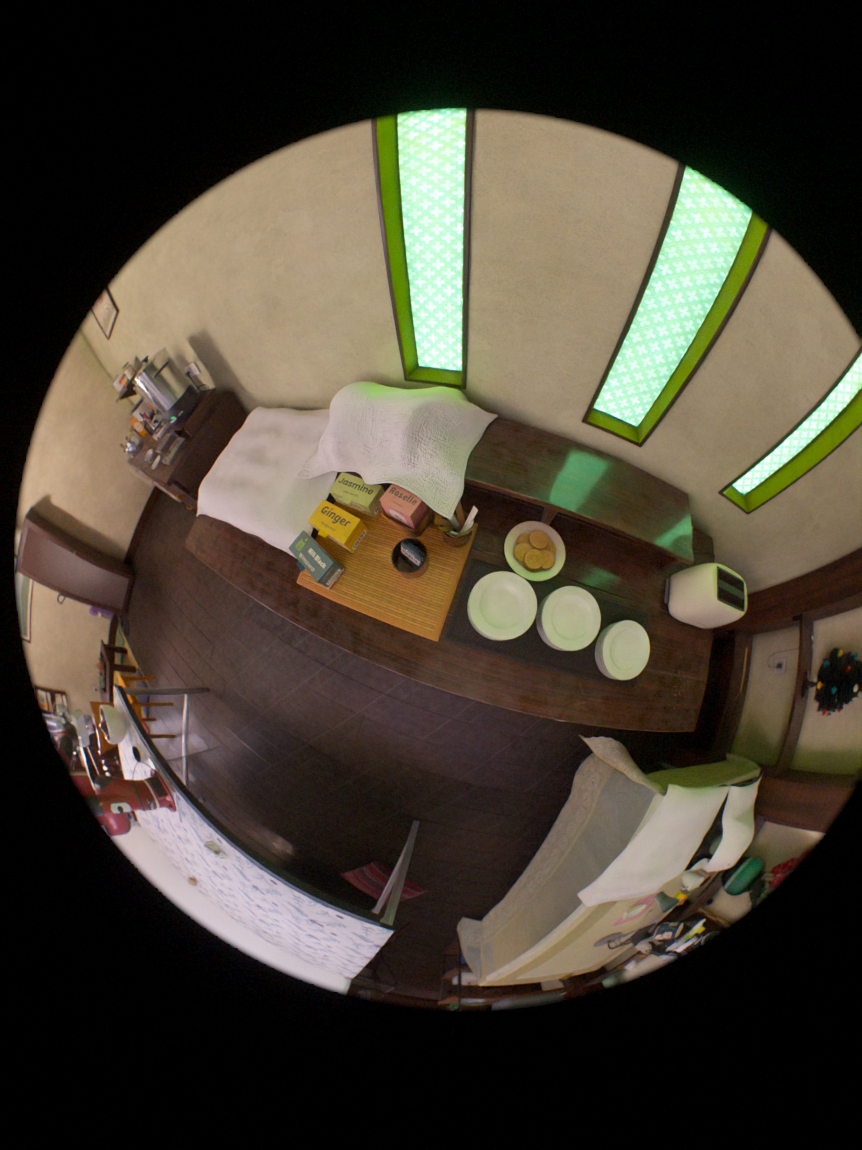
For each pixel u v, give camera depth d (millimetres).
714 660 1219
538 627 602
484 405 689
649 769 1012
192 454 694
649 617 636
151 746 296
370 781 1020
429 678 589
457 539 631
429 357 635
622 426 610
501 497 746
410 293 430
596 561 690
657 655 602
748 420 321
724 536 722
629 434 601
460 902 662
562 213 135
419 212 193
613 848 423
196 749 890
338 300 400
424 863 818
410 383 673
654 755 1043
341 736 1100
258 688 1142
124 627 1083
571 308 338
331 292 372
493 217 177
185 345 412
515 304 371
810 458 233
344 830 873
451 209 185
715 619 512
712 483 564
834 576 310
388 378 667
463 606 644
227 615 1270
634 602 653
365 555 679
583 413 594
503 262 279
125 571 1119
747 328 144
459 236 258
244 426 755
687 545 567
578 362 459
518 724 1154
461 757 1093
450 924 528
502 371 559
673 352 354
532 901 449
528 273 291
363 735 1111
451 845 884
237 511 666
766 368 179
